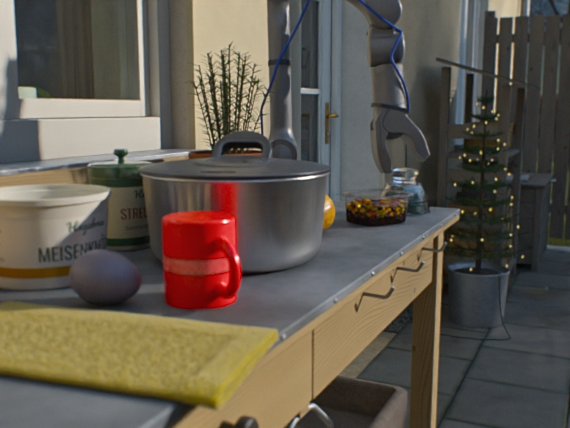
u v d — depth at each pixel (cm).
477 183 339.1
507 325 334.2
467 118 435.4
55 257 77.5
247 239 82.3
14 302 69.2
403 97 133.2
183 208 82.6
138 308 71.0
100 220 81.6
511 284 413.3
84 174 115.1
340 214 134.7
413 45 348.0
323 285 80.3
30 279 77.4
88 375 51.1
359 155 318.3
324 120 309.6
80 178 114.3
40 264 77.1
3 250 76.9
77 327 61.9
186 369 51.8
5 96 121.9
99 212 81.2
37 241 76.4
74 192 90.5
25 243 76.3
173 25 165.4
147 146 161.2
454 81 448.5
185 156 143.0
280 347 63.8
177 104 168.2
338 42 309.8
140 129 158.3
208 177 80.1
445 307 365.1
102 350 56.0
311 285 80.3
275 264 84.6
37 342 57.8
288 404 76.5
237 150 130.4
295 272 86.8
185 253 69.5
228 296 69.3
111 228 98.9
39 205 75.2
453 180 373.3
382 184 315.5
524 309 361.0
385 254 97.5
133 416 45.9
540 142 520.5
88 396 49.1
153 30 162.3
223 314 69.0
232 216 72.8
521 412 237.8
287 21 132.9
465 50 512.1
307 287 79.4
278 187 82.1
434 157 409.5
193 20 162.9
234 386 50.7
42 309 66.8
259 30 194.0
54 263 77.6
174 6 164.5
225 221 70.4
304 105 842.8
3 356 54.3
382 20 129.6
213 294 70.5
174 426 48.0
